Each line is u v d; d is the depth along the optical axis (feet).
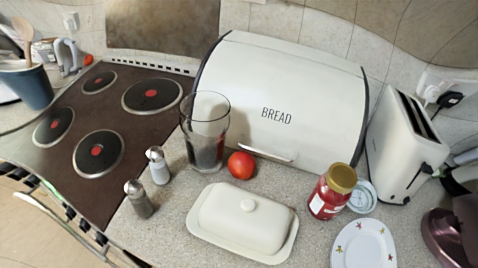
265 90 1.544
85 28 2.622
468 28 1.325
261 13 1.962
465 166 1.499
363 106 1.431
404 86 1.818
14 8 2.806
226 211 1.153
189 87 2.350
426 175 1.117
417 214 1.317
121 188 1.414
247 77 1.578
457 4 1.268
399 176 1.218
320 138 1.481
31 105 1.823
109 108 2.016
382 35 1.612
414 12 1.332
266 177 1.582
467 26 1.320
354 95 1.464
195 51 2.437
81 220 1.316
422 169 1.019
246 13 2.005
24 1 2.635
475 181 1.395
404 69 1.700
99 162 1.511
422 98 1.760
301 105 1.491
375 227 1.238
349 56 1.929
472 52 1.397
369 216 1.361
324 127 1.463
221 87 1.598
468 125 1.734
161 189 1.434
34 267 2.969
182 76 2.507
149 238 1.173
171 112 2.035
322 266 1.109
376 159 1.533
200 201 1.355
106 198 1.334
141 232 1.192
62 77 2.469
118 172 1.506
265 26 2.038
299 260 1.149
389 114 1.438
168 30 2.350
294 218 1.311
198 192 1.449
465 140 1.836
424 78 1.559
